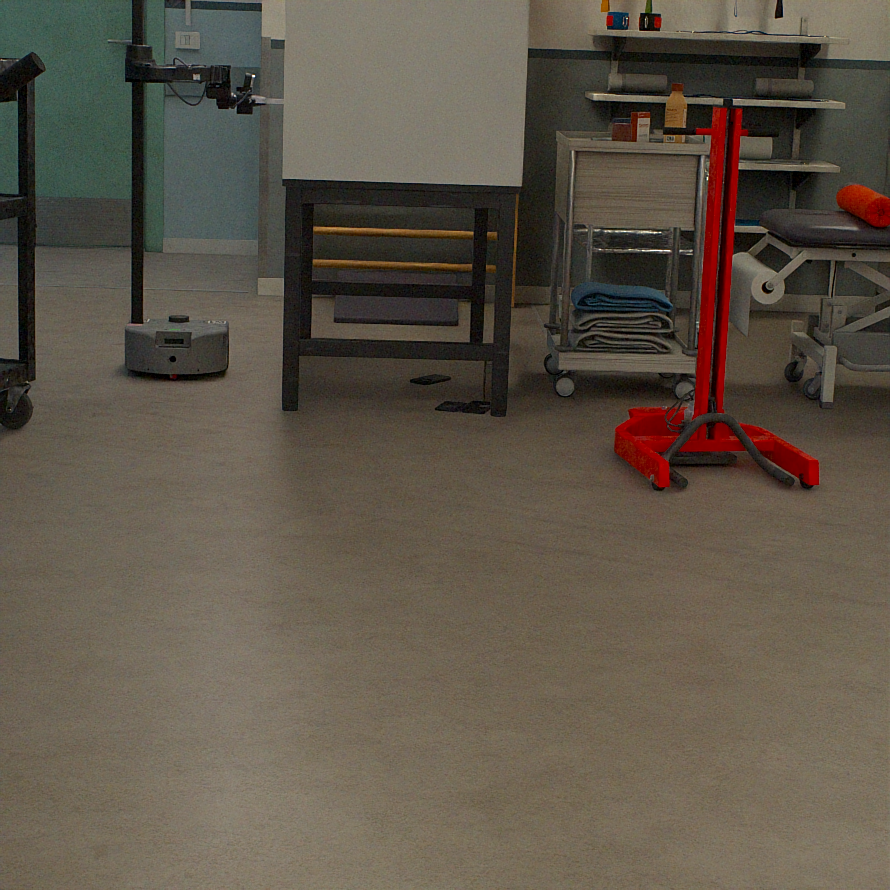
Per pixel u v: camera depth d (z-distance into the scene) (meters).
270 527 4.772
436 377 6.759
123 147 9.966
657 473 5.247
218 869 2.873
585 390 6.674
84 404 6.148
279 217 8.554
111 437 5.696
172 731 3.411
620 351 6.619
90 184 10.001
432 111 5.959
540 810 3.128
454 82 5.943
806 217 6.606
